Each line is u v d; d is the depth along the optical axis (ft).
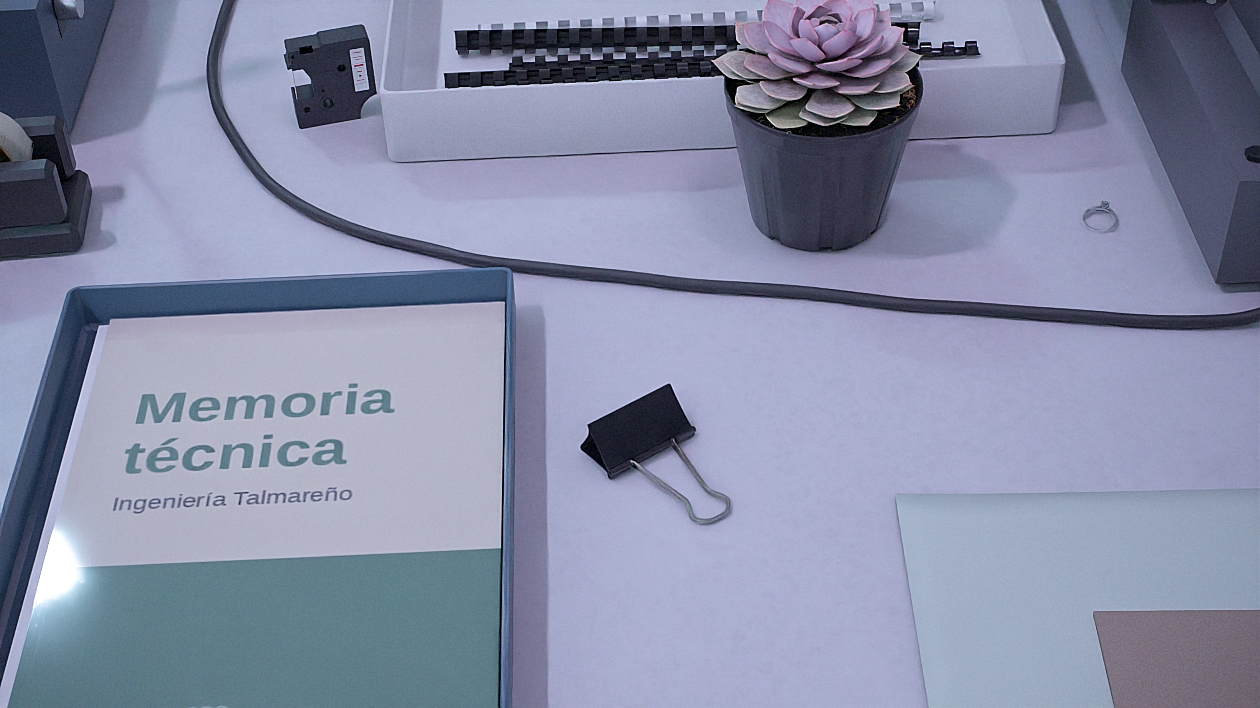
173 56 3.925
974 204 3.447
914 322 3.196
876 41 3.135
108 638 2.662
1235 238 3.146
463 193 3.521
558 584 2.765
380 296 3.214
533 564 2.797
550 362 3.145
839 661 2.638
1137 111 3.662
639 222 3.435
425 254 3.381
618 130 3.566
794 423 3.014
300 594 2.716
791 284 3.284
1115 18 3.746
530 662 2.654
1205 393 3.038
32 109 3.621
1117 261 3.306
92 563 2.774
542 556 2.809
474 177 3.559
